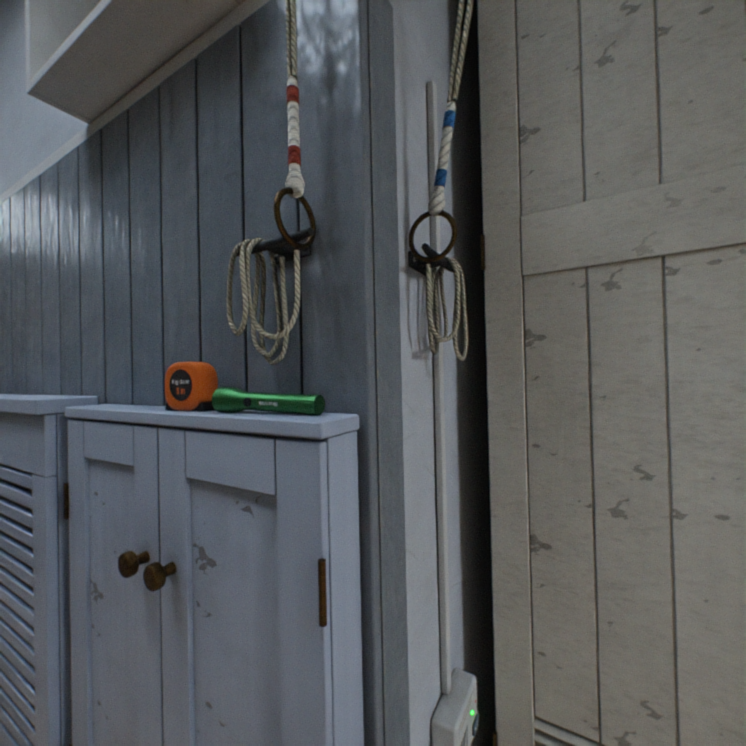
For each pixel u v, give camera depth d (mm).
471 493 741
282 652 373
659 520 513
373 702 402
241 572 414
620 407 536
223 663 431
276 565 386
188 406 479
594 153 551
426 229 560
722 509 480
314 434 347
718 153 481
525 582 599
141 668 510
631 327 529
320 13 437
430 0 602
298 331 457
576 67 563
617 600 538
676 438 503
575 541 566
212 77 539
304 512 357
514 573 608
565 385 572
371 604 403
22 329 927
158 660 488
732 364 474
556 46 577
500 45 617
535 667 595
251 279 499
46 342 850
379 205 431
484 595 805
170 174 595
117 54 596
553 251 577
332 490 362
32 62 668
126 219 666
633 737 529
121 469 550
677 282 502
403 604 460
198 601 455
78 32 563
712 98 483
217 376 536
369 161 418
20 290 933
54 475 652
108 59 605
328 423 353
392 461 444
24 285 919
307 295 448
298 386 457
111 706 567
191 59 566
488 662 820
